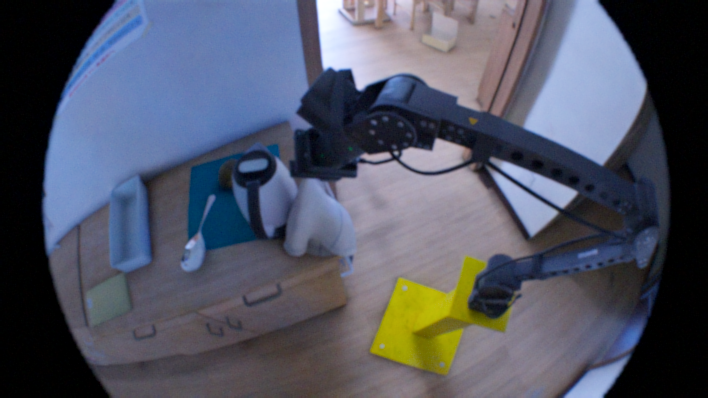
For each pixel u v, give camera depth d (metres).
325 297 1.183
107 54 0.421
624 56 0.546
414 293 1.557
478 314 0.701
